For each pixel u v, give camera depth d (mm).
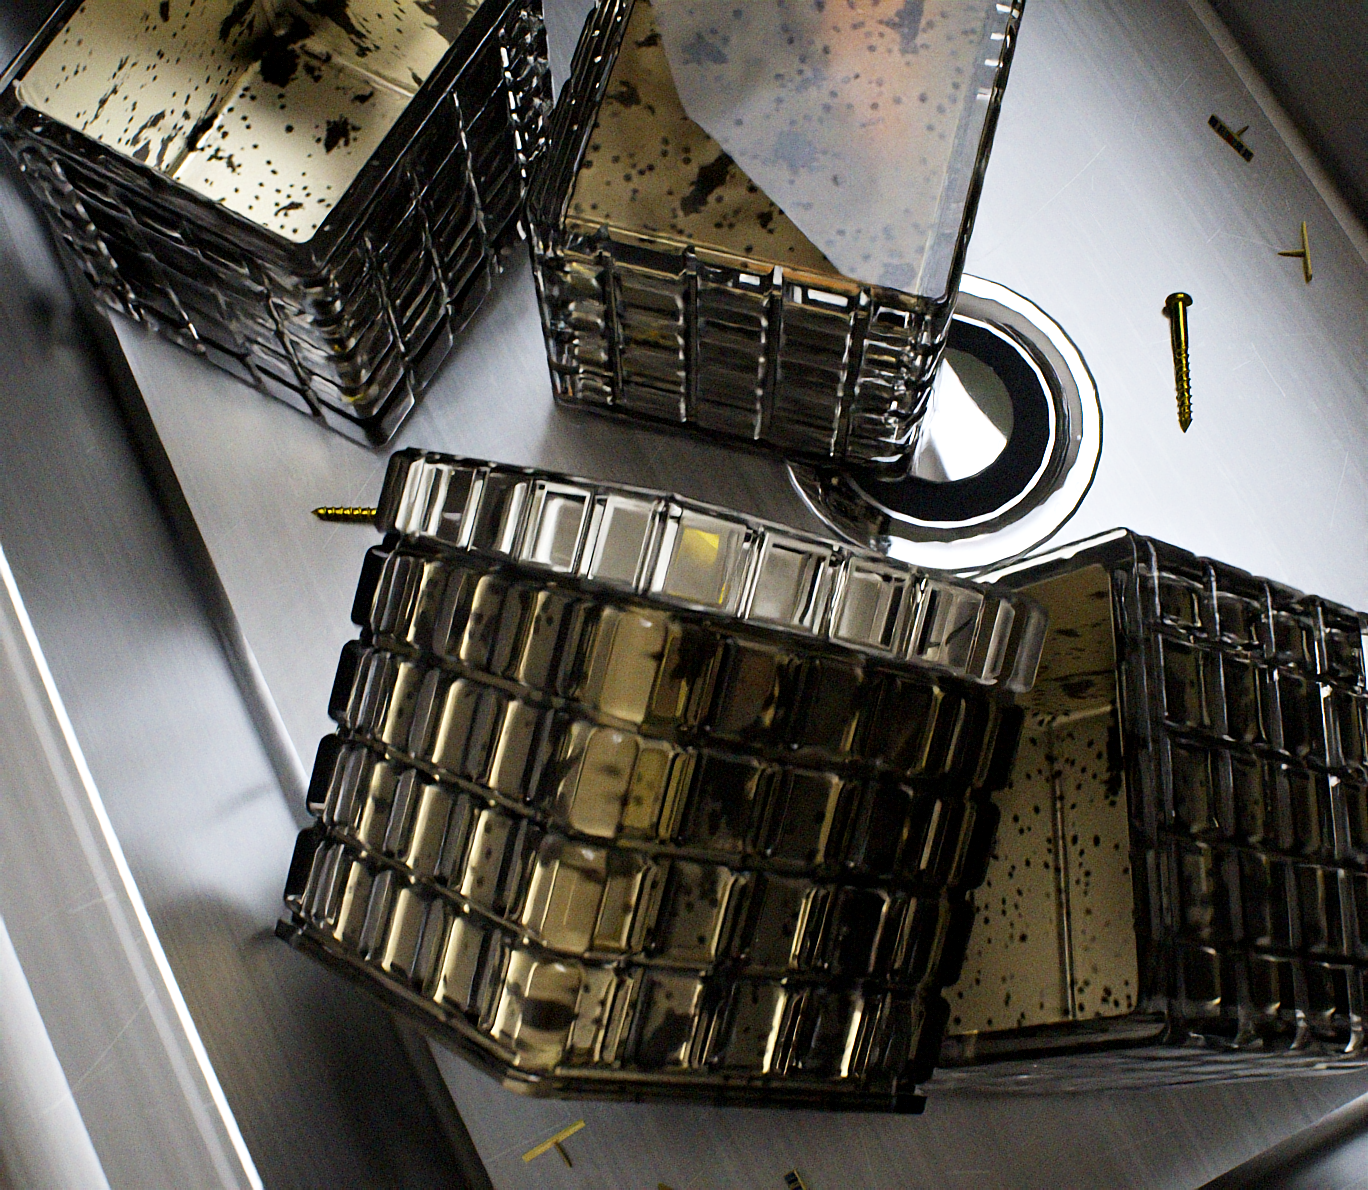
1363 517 539
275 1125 332
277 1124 334
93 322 557
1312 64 556
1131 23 589
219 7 530
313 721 523
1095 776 492
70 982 312
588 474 544
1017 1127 490
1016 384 551
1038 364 553
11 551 344
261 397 552
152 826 351
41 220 560
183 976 322
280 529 540
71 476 430
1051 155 574
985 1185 486
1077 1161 487
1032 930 482
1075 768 497
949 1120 491
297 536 539
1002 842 483
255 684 525
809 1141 489
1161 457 545
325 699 525
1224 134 575
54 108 482
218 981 344
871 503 541
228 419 550
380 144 456
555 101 581
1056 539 538
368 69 562
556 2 592
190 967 329
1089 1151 488
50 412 440
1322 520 539
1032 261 564
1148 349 555
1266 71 578
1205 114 579
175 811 376
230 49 548
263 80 563
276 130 558
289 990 398
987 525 538
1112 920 479
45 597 354
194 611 509
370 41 546
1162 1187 485
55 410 448
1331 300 560
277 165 554
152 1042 309
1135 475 543
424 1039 498
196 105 547
